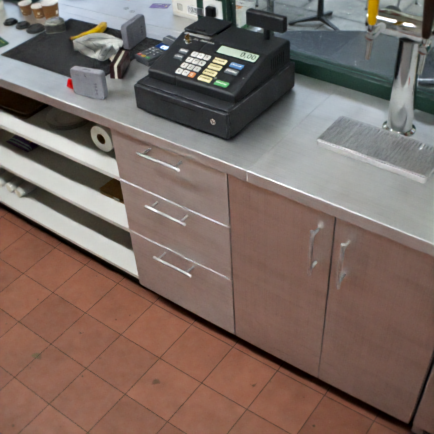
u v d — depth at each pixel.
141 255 2.369
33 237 2.906
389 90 1.949
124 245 2.665
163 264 2.307
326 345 1.979
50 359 2.358
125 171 2.113
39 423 2.140
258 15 1.895
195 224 2.039
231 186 1.822
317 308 1.900
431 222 1.519
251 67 1.838
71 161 2.743
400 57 1.666
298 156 1.759
